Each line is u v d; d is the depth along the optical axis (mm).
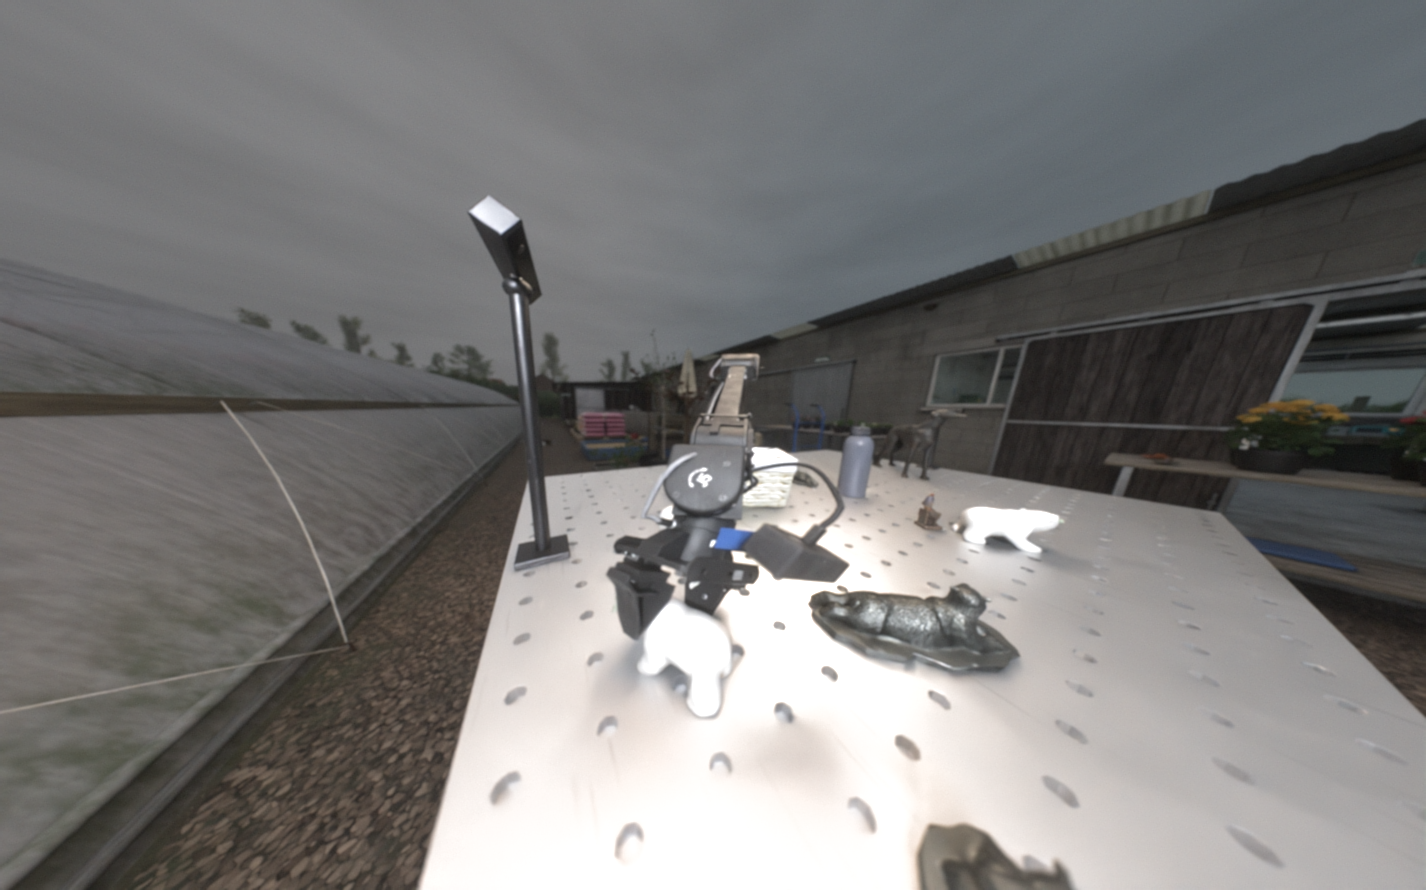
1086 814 133
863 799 137
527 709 173
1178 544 431
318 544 997
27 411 712
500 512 1901
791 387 5337
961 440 3212
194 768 514
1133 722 175
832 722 170
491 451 3530
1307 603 296
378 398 2387
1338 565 1093
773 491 534
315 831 476
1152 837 127
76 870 405
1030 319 2690
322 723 635
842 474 636
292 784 534
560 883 110
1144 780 147
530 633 231
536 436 318
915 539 424
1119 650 229
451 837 121
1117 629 252
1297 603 296
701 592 245
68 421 763
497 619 245
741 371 535
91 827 430
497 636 227
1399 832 130
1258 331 1810
